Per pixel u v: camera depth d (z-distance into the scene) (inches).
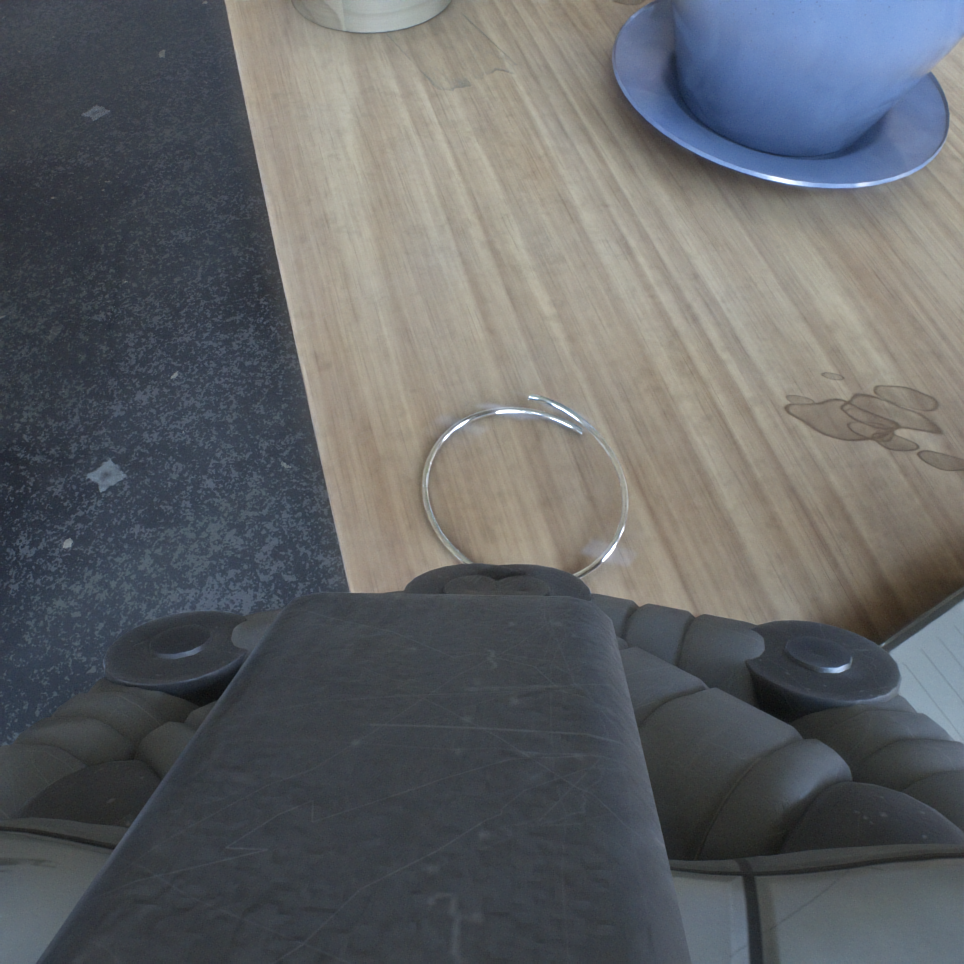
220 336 49.22
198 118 61.08
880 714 2.45
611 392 9.67
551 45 13.76
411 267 10.70
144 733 2.53
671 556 8.52
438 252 10.87
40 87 63.16
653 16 13.21
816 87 10.19
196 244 53.52
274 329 49.63
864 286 10.80
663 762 2.25
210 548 41.52
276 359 48.36
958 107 13.30
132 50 66.19
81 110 61.48
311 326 10.09
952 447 9.40
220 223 54.68
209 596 40.10
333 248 10.86
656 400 9.63
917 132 11.80
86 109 61.56
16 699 36.95
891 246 11.27
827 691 2.58
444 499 8.81
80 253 52.85
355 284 10.50
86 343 48.66
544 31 14.00
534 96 12.90
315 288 10.45
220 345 48.83
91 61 65.24
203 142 59.47
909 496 9.01
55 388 46.76
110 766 2.19
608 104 12.85
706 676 2.81
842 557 8.57
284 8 14.22
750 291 10.66
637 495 8.91
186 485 43.49
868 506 8.92
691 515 8.79
